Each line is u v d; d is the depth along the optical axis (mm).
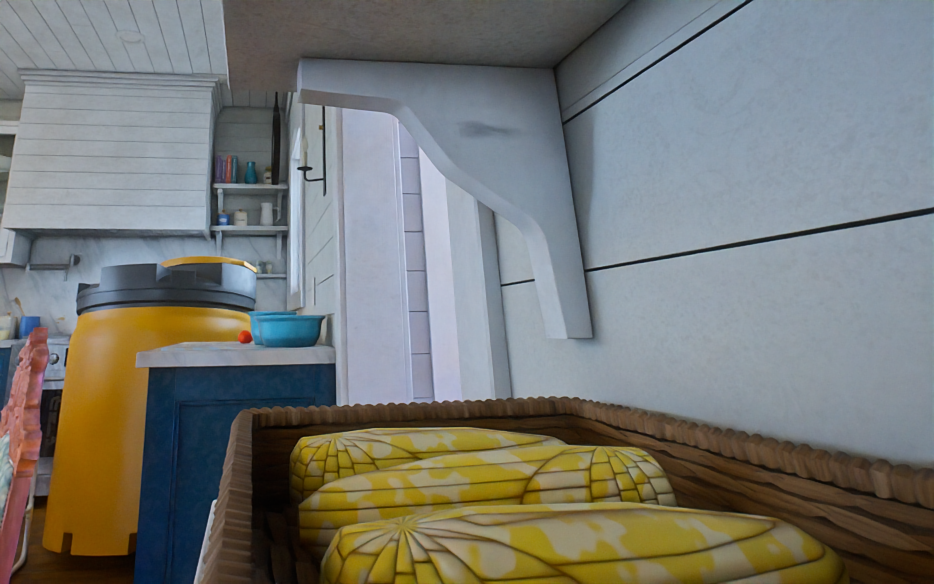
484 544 170
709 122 319
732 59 304
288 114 4540
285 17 401
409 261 1759
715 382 309
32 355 1060
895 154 224
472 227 614
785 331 269
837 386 244
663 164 355
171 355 1538
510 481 254
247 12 394
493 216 608
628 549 173
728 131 306
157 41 3649
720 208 310
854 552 209
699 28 328
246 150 4647
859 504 210
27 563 2465
